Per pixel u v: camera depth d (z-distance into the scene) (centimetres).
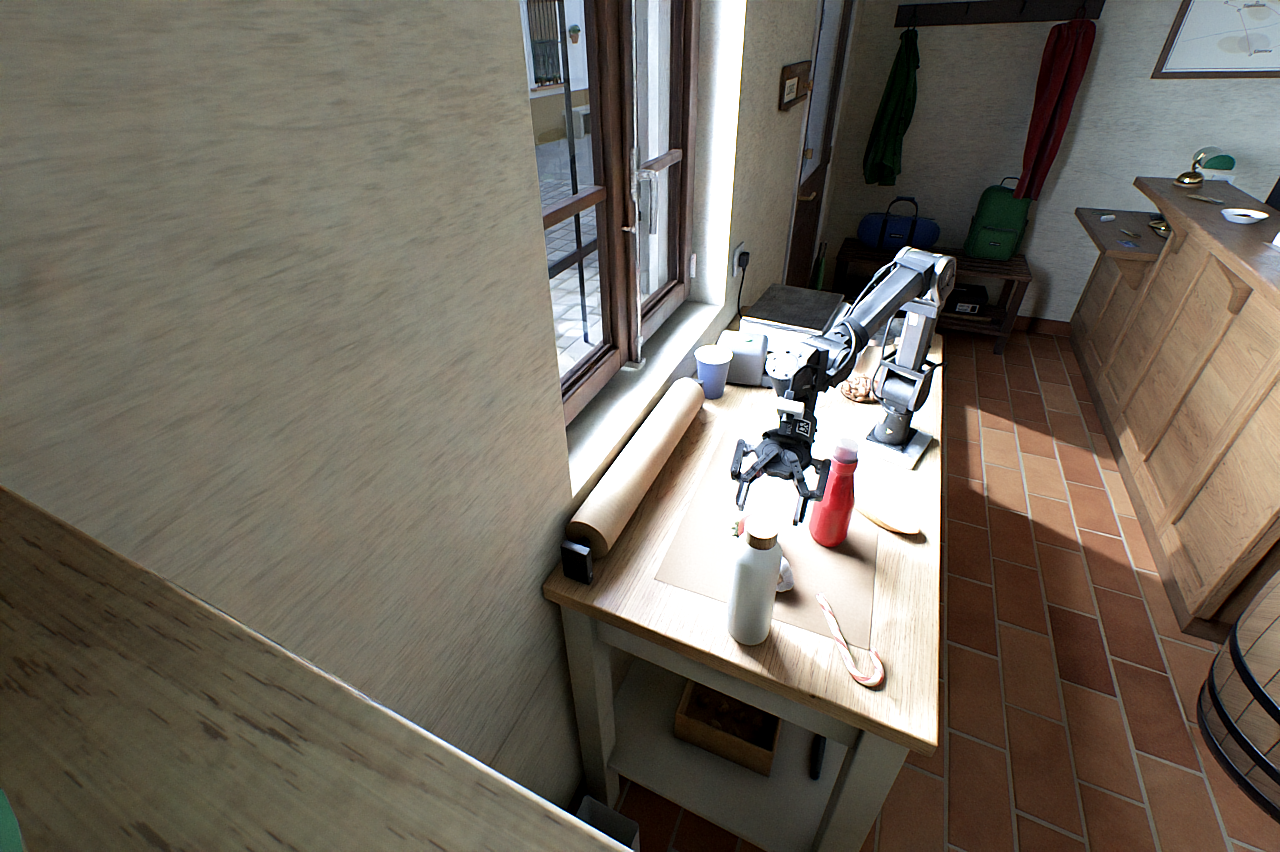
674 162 136.5
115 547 36.8
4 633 15.7
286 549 48.6
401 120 49.7
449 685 76.5
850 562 95.8
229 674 14.4
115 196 32.9
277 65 39.4
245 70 37.7
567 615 98.4
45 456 32.6
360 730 13.1
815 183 280.7
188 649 15.1
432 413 61.7
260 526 45.9
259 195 40.2
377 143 48.0
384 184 49.5
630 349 130.7
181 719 13.5
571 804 133.7
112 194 32.8
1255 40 249.1
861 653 81.9
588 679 107.0
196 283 37.8
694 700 135.7
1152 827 133.5
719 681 91.5
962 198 327.8
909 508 106.1
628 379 132.3
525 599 91.4
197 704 13.8
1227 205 192.1
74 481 34.1
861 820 90.0
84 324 32.9
